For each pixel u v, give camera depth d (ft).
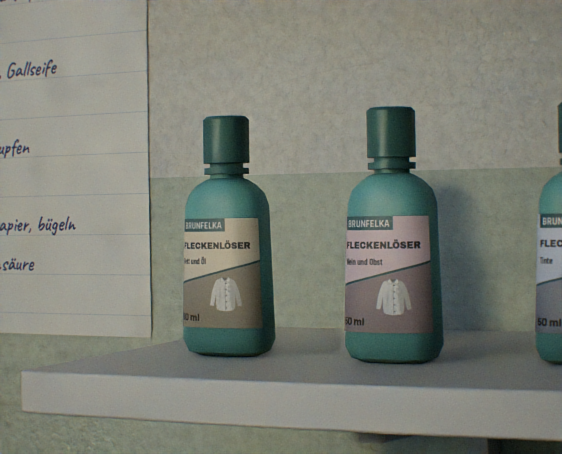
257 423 1.775
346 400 1.724
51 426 2.837
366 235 1.941
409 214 1.916
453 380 1.740
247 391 1.780
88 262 2.789
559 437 1.611
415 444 2.510
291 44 2.603
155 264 2.729
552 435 1.615
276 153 2.618
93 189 2.782
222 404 1.795
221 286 2.059
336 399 1.729
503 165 2.436
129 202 2.748
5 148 2.871
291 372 1.865
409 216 1.914
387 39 2.523
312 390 1.743
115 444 2.773
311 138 2.588
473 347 2.152
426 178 2.496
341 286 2.567
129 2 2.743
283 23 2.609
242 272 2.048
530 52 2.412
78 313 2.801
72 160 2.802
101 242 2.776
